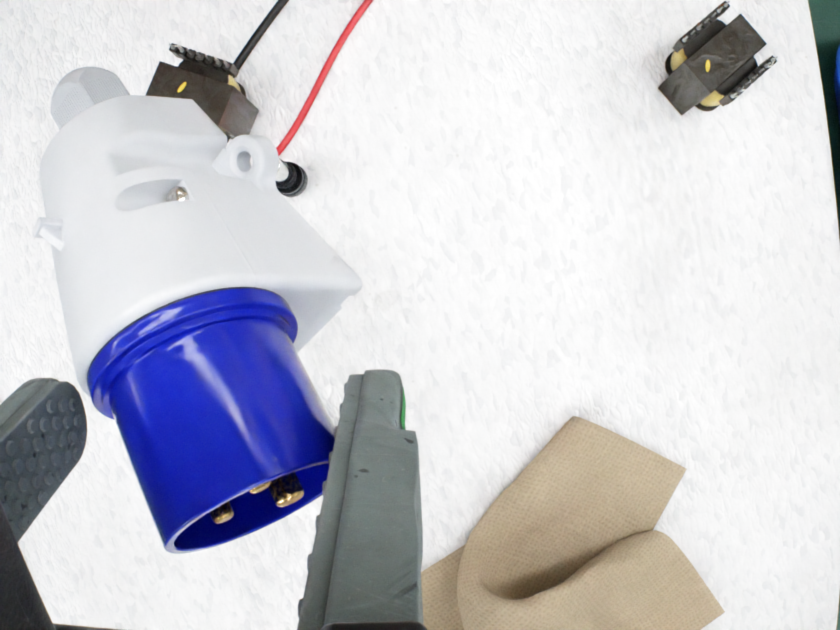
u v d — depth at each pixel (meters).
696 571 0.336
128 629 0.354
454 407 0.344
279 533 0.349
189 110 0.173
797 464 0.340
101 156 0.144
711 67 0.293
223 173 0.171
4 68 0.349
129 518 0.352
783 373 0.339
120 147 0.148
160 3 0.344
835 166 0.368
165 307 0.127
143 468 0.124
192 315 0.128
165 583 0.353
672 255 0.339
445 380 0.344
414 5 0.341
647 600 0.336
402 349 0.345
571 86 0.339
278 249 0.152
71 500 0.353
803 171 0.333
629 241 0.339
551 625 0.301
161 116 0.161
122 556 0.353
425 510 0.347
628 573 0.318
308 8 0.342
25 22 0.347
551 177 0.340
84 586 0.354
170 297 0.127
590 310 0.341
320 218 0.345
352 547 0.083
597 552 0.340
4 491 0.109
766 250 0.338
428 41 0.341
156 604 0.353
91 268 0.132
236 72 0.302
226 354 0.129
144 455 0.124
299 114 0.339
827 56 0.366
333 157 0.344
